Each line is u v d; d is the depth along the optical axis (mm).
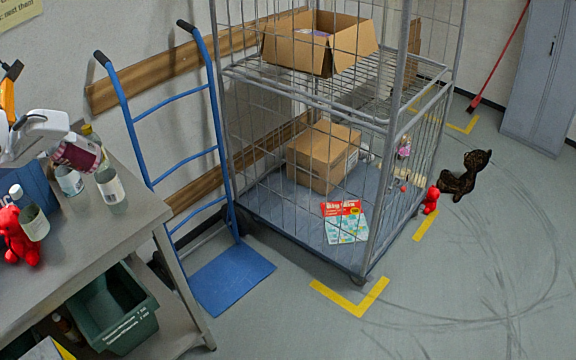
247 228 1831
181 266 1595
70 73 1019
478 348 1344
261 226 1983
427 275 1693
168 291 1402
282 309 1583
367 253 1401
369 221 1761
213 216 1964
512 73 2729
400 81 922
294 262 1792
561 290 1503
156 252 1597
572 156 2463
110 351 1158
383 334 1460
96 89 1113
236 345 1437
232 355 1398
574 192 2109
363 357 1379
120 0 1037
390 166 1153
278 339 1463
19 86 877
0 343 564
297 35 1235
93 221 816
